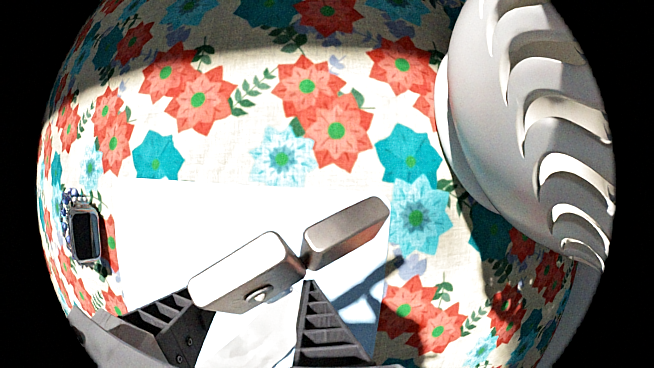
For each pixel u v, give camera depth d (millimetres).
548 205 100
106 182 220
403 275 244
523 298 258
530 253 258
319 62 239
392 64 244
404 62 245
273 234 86
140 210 220
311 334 72
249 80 234
